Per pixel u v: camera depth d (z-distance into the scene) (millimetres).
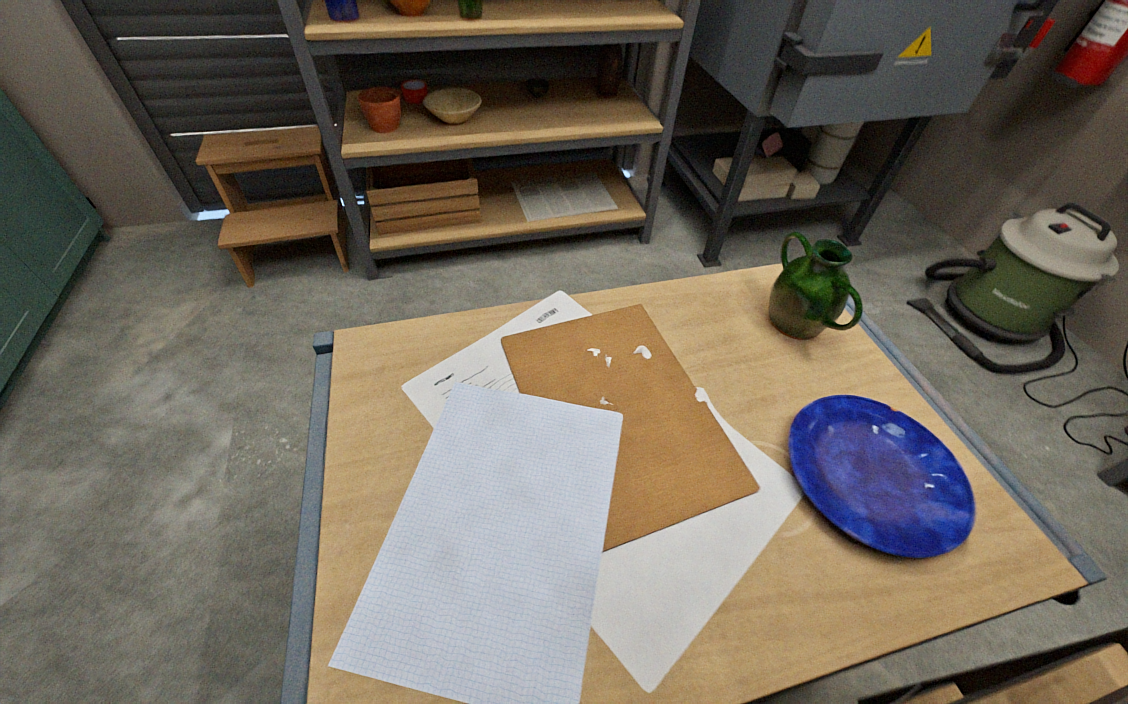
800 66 1464
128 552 1281
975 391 1792
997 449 1633
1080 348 1968
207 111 1986
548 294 2010
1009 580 500
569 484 537
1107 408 1774
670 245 2270
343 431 569
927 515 527
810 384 653
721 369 662
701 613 463
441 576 471
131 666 1123
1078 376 1868
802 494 548
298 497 1398
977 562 510
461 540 495
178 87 1903
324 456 563
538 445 567
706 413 609
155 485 1400
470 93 1823
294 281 1981
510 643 438
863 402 614
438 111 1698
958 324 2023
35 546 1279
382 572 471
